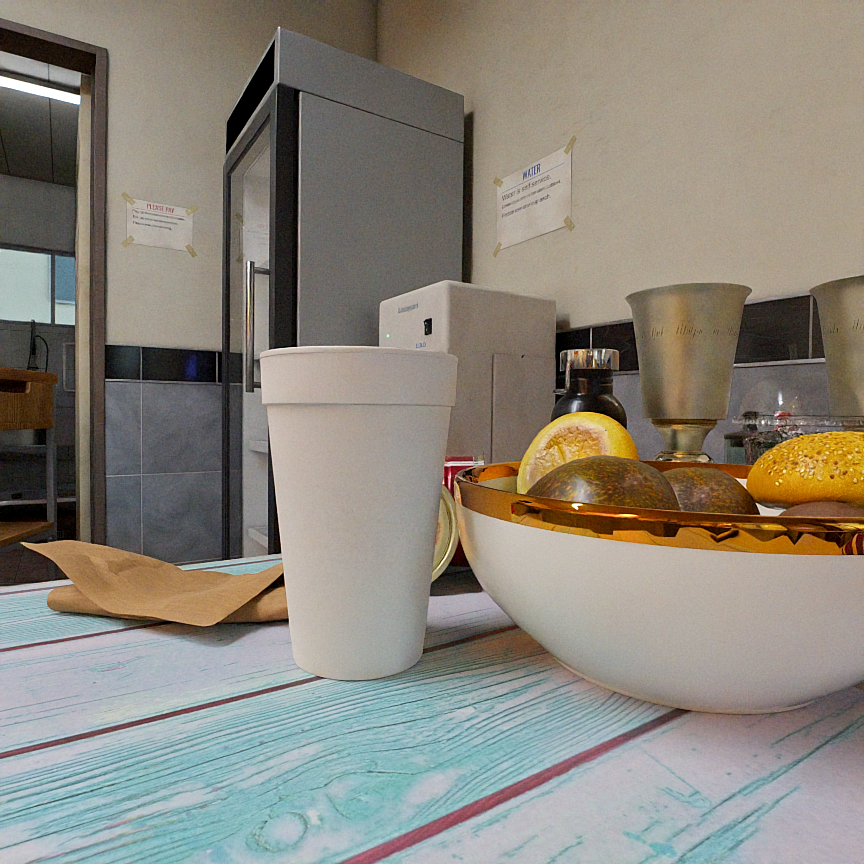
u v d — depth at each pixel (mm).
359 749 200
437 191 1730
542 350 1419
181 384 2001
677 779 184
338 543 243
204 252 2036
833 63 961
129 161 1897
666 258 1241
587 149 1425
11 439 4086
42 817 162
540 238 1569
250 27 2096
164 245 1963
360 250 1597
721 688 204
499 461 1355
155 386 1956
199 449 2040
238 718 219
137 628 308
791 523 175
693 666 197
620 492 242
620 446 319
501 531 231
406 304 1397
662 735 210
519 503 221
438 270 1740
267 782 181
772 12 1044
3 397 1655
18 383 1896
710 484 285
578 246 1454
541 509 212
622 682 228
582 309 1444
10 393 1688
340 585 245
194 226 2015
